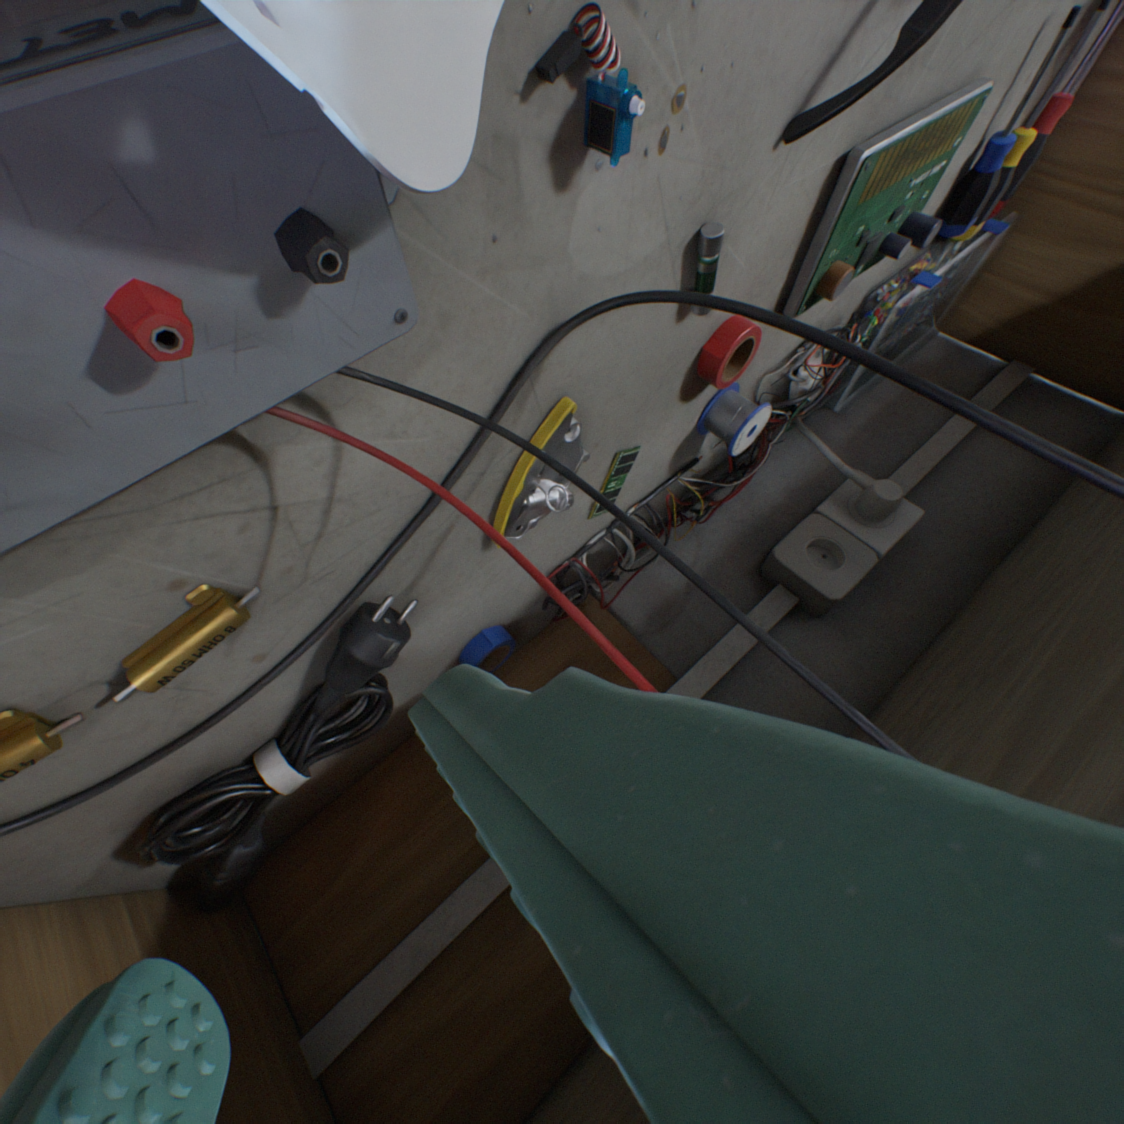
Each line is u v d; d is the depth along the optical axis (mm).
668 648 548
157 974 60
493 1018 397
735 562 595
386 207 133
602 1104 287
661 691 517
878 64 298
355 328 149
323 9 96
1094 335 635
